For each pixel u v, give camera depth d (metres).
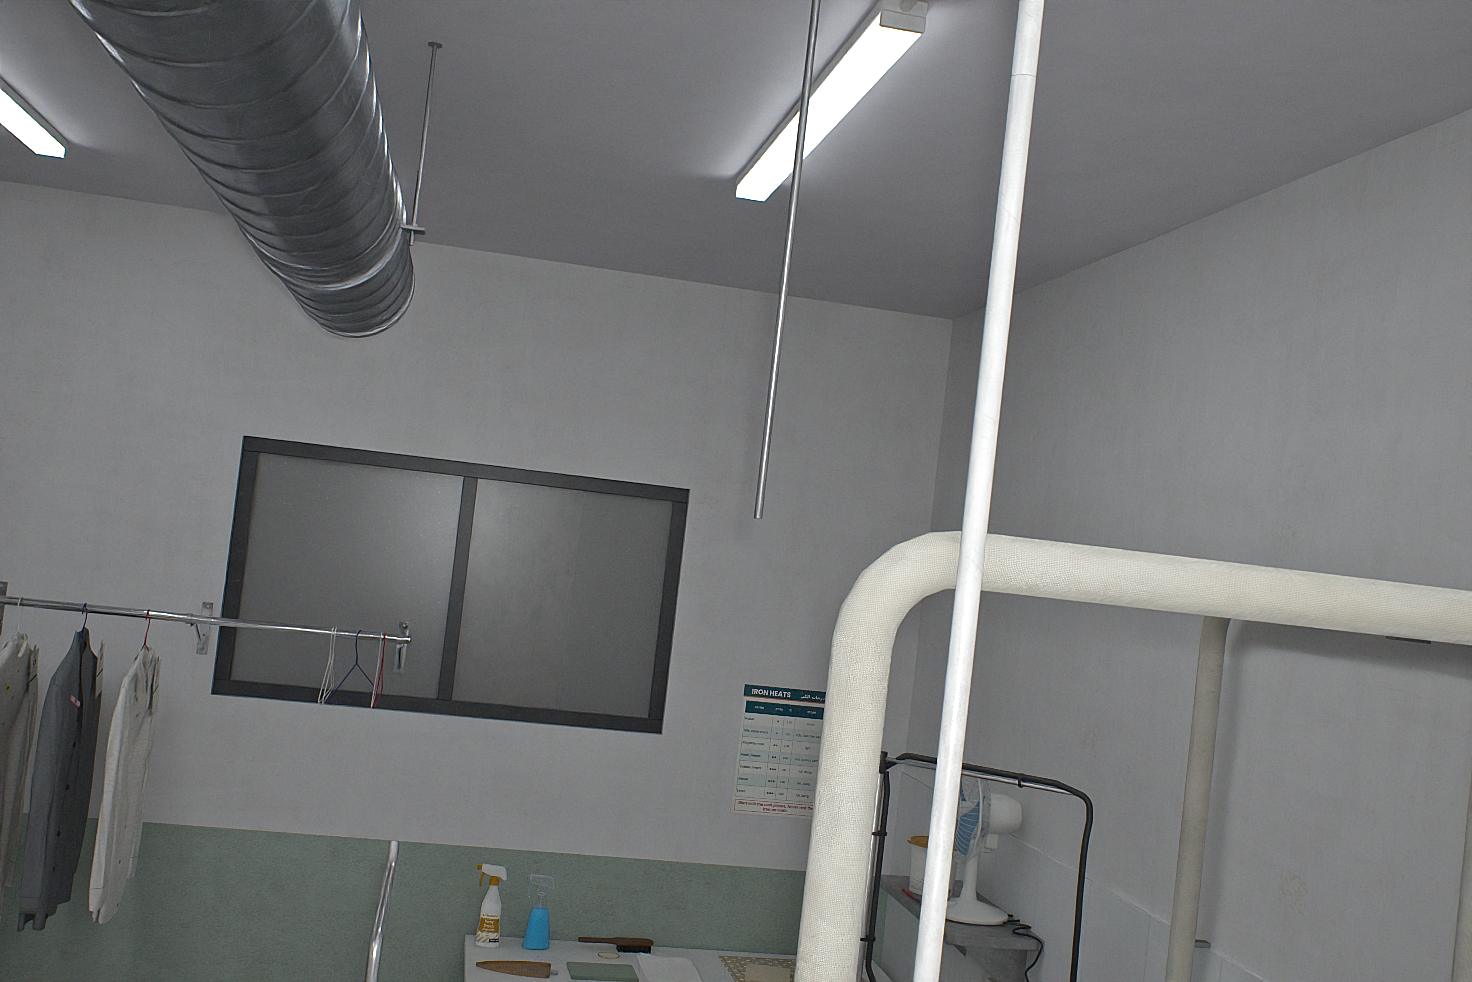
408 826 4.593
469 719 4.631
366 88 1.762
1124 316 3.609
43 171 4.196
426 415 4.618
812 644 4.835
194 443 4.491
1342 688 2.555
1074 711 3.625
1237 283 3.081
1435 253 2.444
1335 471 2.653
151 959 4.450
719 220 3.840
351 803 4.563
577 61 2.674
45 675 4.406
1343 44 2.190
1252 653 2.854
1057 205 3.302
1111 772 3.388
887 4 2.198
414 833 4.596
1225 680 2.941
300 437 4.548
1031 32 0.903
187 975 4.469
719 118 2.929
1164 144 2.770
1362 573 2.538
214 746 4.491
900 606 0.905
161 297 4.478
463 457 4.637
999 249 0.900
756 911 4.790
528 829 4.660
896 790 4.881
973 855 3.792
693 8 2.345
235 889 4.497
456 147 3.394
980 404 0.898
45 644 4.407
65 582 4.419
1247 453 2.961
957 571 0.911
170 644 4.471
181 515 4.482
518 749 4.657
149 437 4.467
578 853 4.688
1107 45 2.302
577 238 4.286
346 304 2.816
